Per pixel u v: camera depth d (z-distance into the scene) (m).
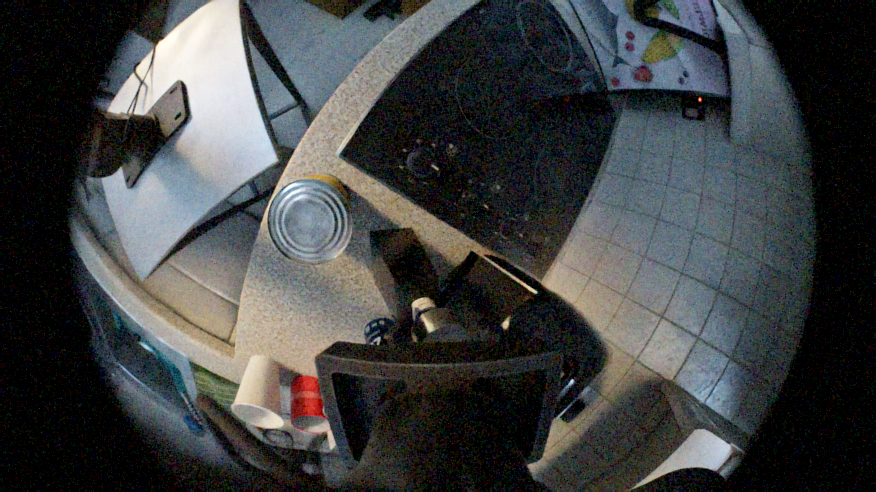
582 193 0.466
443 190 0.302
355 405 0.073
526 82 0.304
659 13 0.125
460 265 0.327
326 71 0.792
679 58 0.172
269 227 0.139
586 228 0.487
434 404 0.056
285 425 0.299
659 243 0.317
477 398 0.063
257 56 0.568
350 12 0.685
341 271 0.277
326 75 0.800
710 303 0.174
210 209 0.173
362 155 0.240
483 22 0.235
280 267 0.235
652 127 0.393
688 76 0.182
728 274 0.154
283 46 0.619
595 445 0.206
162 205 0.119
